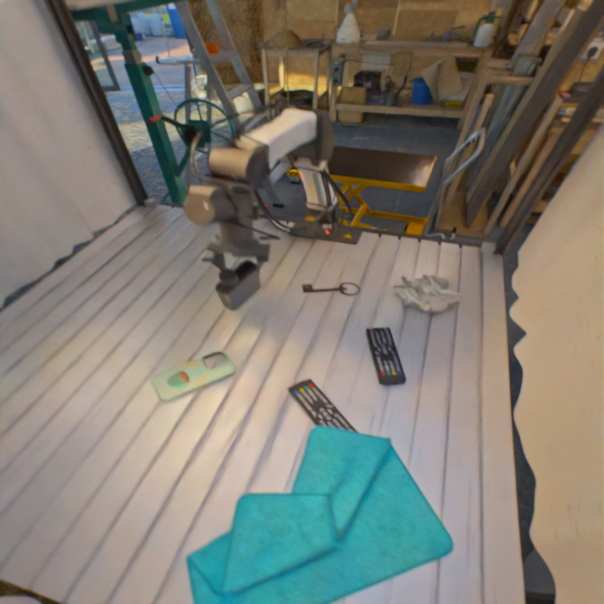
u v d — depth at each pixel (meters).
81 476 0.617
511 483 0.604
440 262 1.025
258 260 0.654
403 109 4.014
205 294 0.939
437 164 3.459
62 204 1.005
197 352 0.819
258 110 0.711
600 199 0.647
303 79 5.348
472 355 0.793
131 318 0.881
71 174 1.009
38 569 0.527
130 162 1.136
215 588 0.505
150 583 0.514
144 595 0.505
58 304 0.926
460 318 0.871
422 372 0.765
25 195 0.901
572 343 0.603
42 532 0.560
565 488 0.524
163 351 0.808
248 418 0.703
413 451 0.643
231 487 0.603
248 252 0.646
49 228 0.986
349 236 1.103
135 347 0.816
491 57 3.629
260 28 4.964
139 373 0.766
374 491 0.595
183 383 0.735
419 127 4.167
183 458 0.637
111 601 0.510
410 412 0.697
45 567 0.538
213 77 2.260
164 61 6.546
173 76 5.952
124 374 0.765
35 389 0.740
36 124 0.887
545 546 0.520
